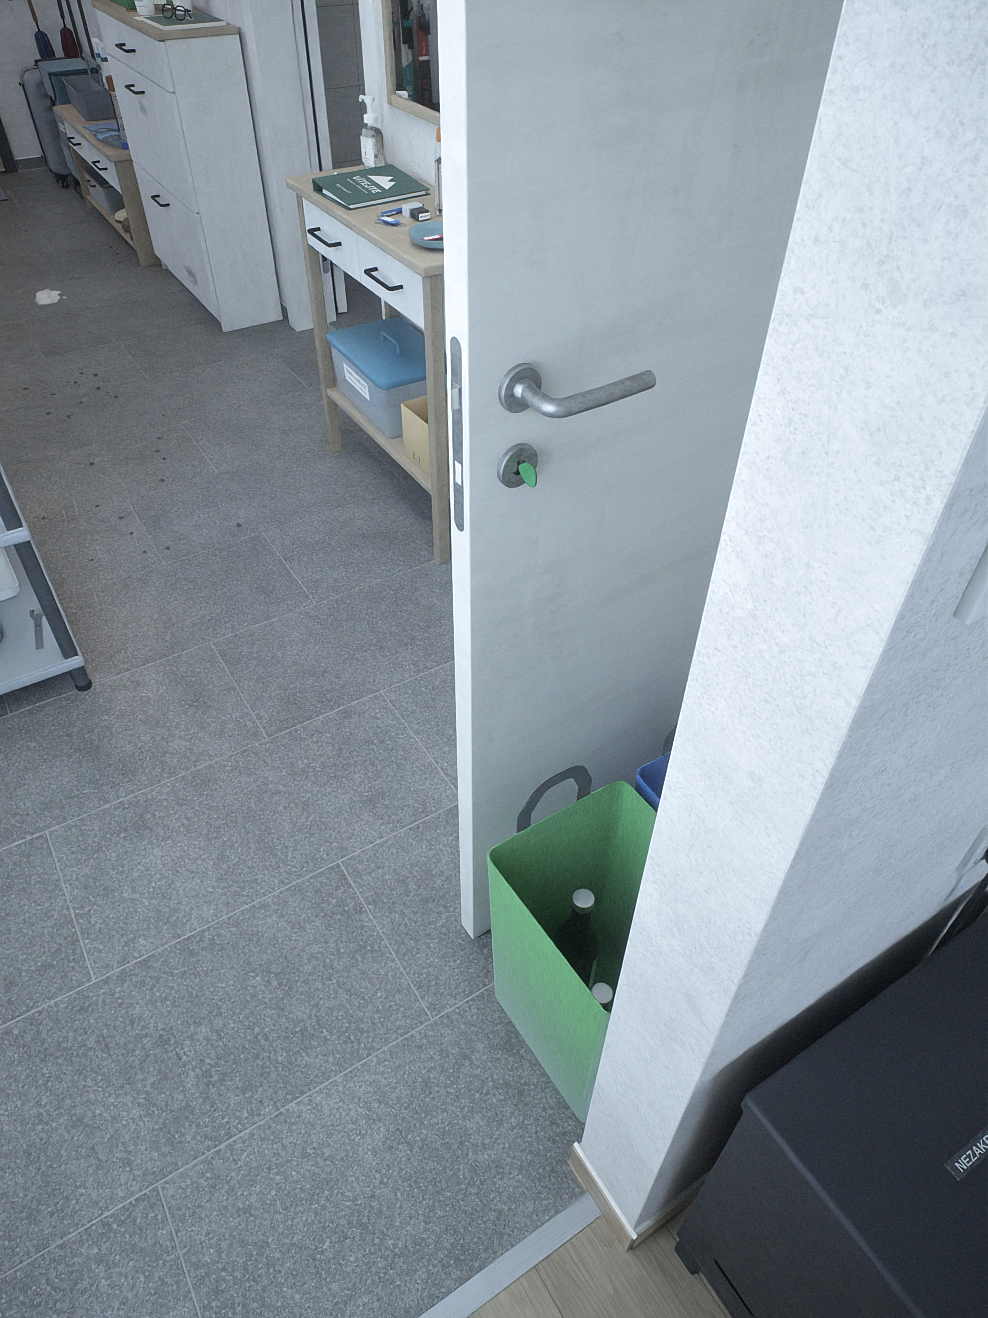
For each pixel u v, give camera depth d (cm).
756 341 107.3
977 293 35.7
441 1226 128.1
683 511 119.4
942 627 49.4
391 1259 125.1
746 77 83.8
